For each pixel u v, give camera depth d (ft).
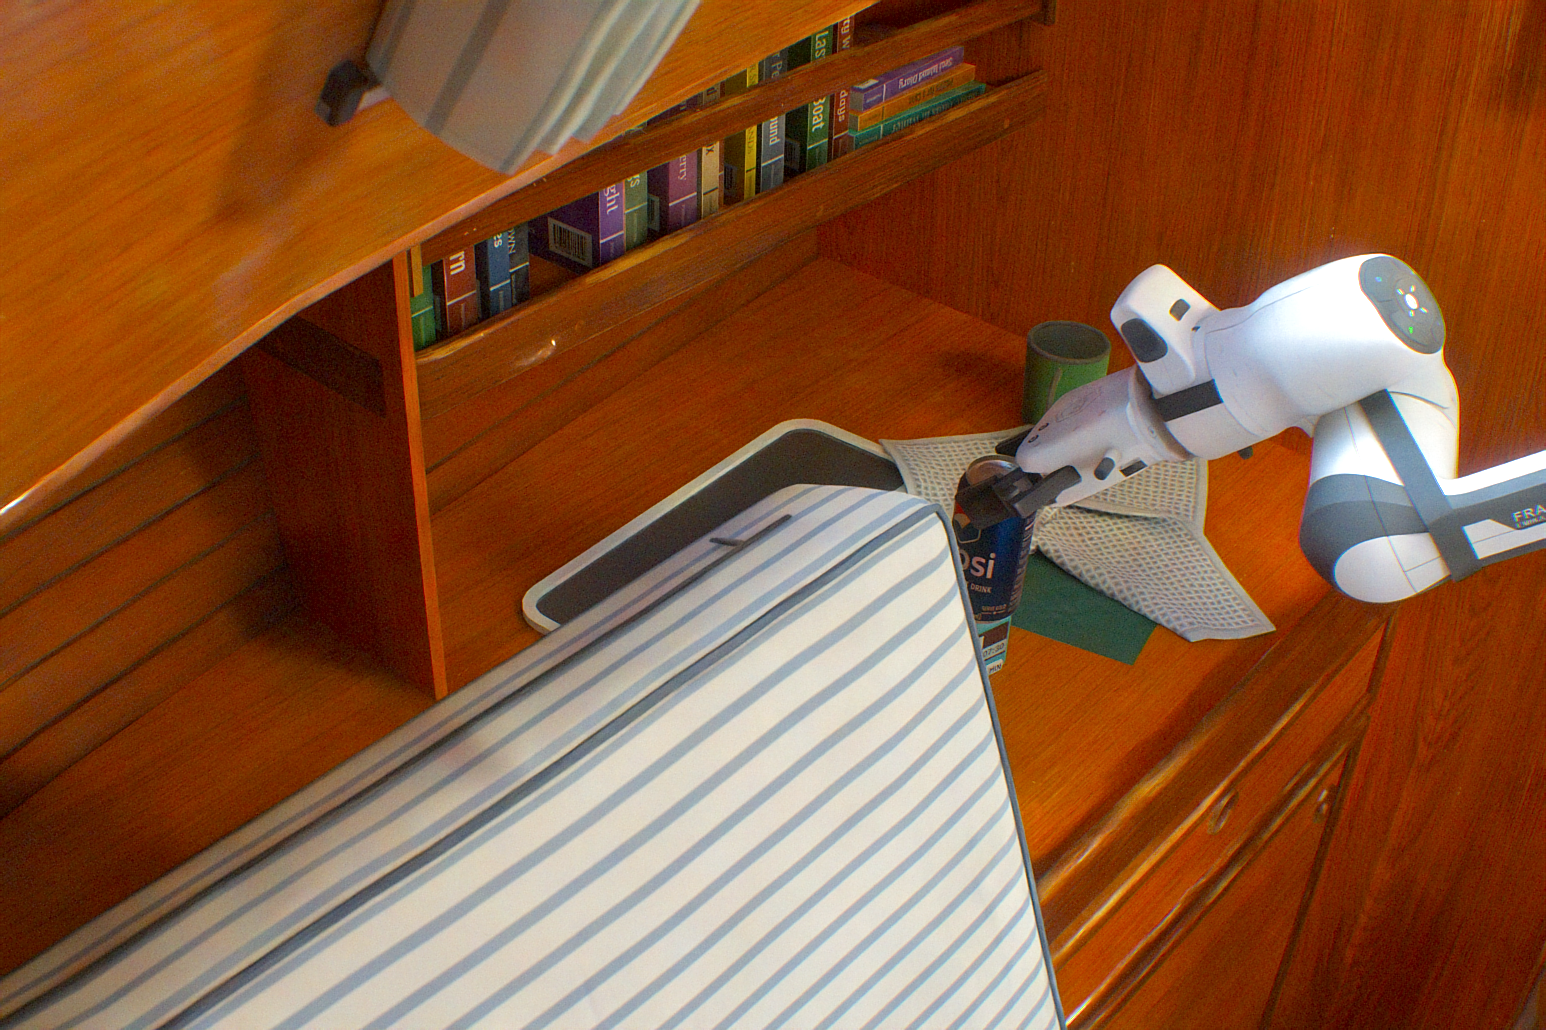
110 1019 2.038
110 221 1.793
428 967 2.277
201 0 1.612
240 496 4.697
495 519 5.323
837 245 6.709
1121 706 4.690
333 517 4.593
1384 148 5.054
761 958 2.703
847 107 5.210
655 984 2.542
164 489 4.475
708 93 4.708
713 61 3.231
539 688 2.620
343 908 2.206
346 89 2.037
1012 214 6.100
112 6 1.468
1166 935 4.863
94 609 4.367
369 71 2.126
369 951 2.221
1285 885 5.912
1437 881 6.068
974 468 4.304
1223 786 4.685
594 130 2.117
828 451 5.643
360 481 4.419
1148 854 4.468
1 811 4.223
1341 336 3.441
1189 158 5.529
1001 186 6.079
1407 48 4.860
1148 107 5.546
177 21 1.600
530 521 5.319
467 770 2.433
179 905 2.238
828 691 2.791
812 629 2.778
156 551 4.497
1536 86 4.640
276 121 2.002
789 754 2.728
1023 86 5.654
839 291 6.551
